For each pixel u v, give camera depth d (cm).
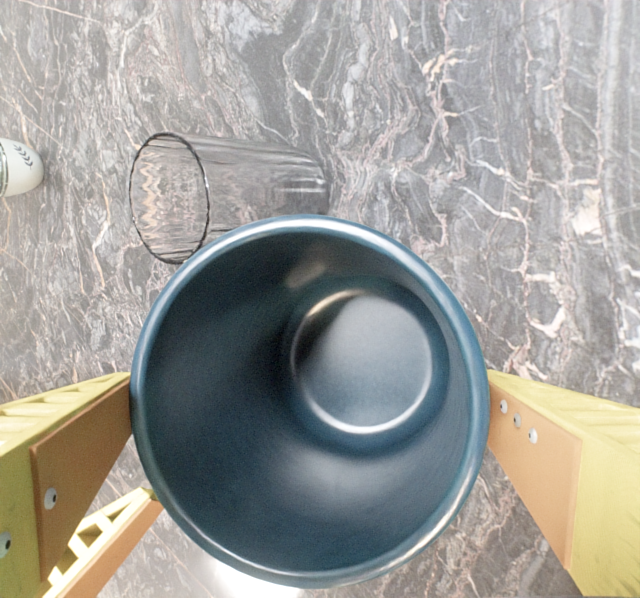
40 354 61.6
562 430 8.6
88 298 52.8
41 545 8.1
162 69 40.6
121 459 53.4
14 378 67.5
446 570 31.3
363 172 30.8
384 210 30.3
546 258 25.2
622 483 7.1
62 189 52.8
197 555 47.5
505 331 27.0
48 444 8.2
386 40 28.7
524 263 25.9
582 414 9.2
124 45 43.2
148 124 42.7
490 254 26.9
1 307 66.8
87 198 50.2
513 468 10.6
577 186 23.9
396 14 28.1
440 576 31.6
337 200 32.3
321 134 32.3
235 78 36.1
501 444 11.2
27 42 53.0
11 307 64.9
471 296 27.8
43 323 59.9
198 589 48.2
